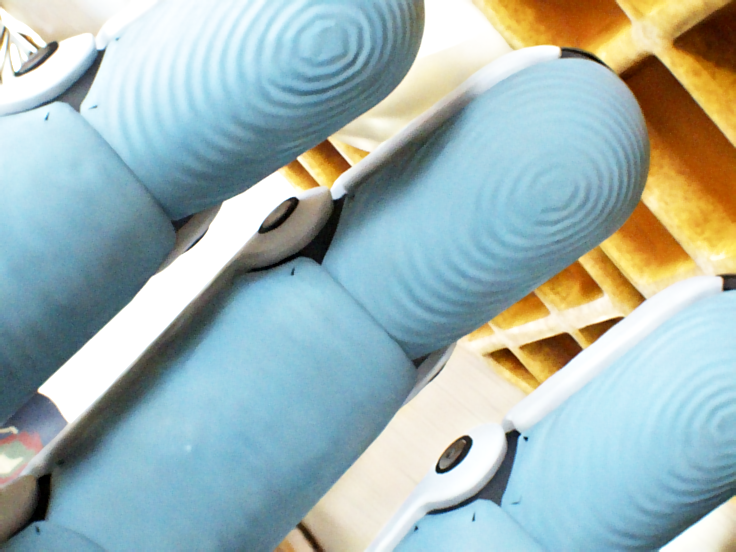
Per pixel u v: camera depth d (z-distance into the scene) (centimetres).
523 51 12.2
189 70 11.0
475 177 11.7
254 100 11.0
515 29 19.6
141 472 11.8
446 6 20.1
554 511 12.0
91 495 11.8
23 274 10.9
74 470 12.0
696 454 11.6
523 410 12.5
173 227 11.6
